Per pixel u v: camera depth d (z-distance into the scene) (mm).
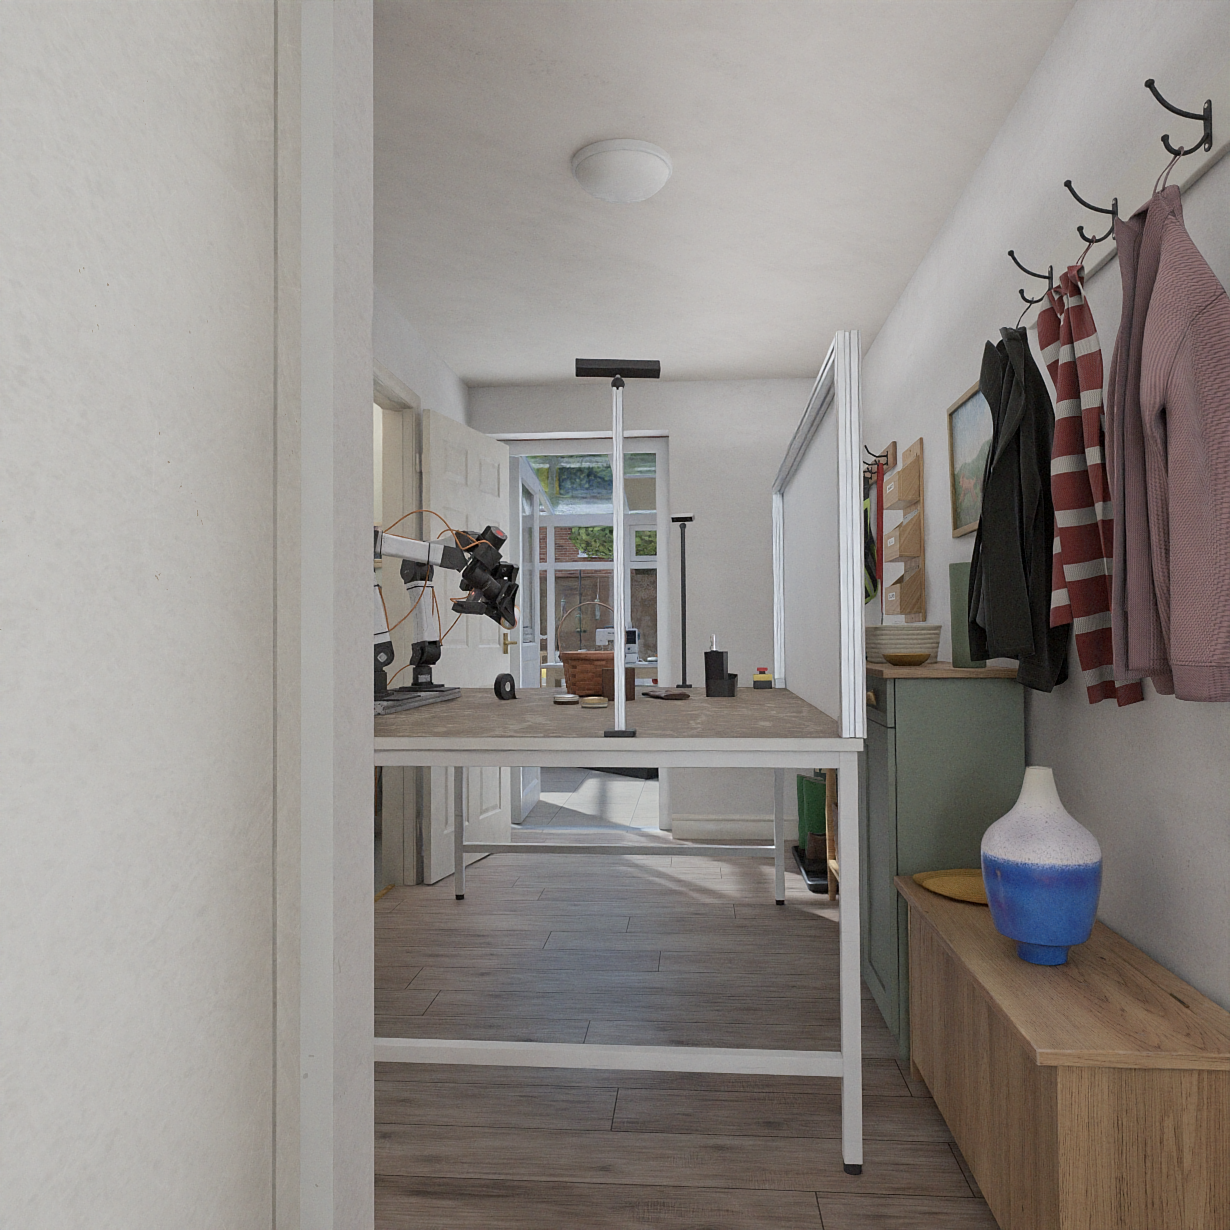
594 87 2312
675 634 4942
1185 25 1566
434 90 2319
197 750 506
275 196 610
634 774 7042
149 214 466
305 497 641
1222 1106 1296
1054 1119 1325
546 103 2379
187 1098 493
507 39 2124
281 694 608
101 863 424
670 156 2646
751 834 4872
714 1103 2113
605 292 3684
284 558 615
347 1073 656
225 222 541
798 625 3119
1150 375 1378
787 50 2171
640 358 4558
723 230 3130
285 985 610
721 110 2417
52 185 395
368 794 703
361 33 702
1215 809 1497
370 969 704
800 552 3030
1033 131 2269
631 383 4991
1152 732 1702
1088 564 1783
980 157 2663
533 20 2059
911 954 2221
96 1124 418
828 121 2472
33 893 380
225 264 541
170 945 478
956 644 2390
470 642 4383
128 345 447
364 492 700
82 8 416
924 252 3321
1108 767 1886
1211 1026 1385
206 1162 511
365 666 699
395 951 3157
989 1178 1634
